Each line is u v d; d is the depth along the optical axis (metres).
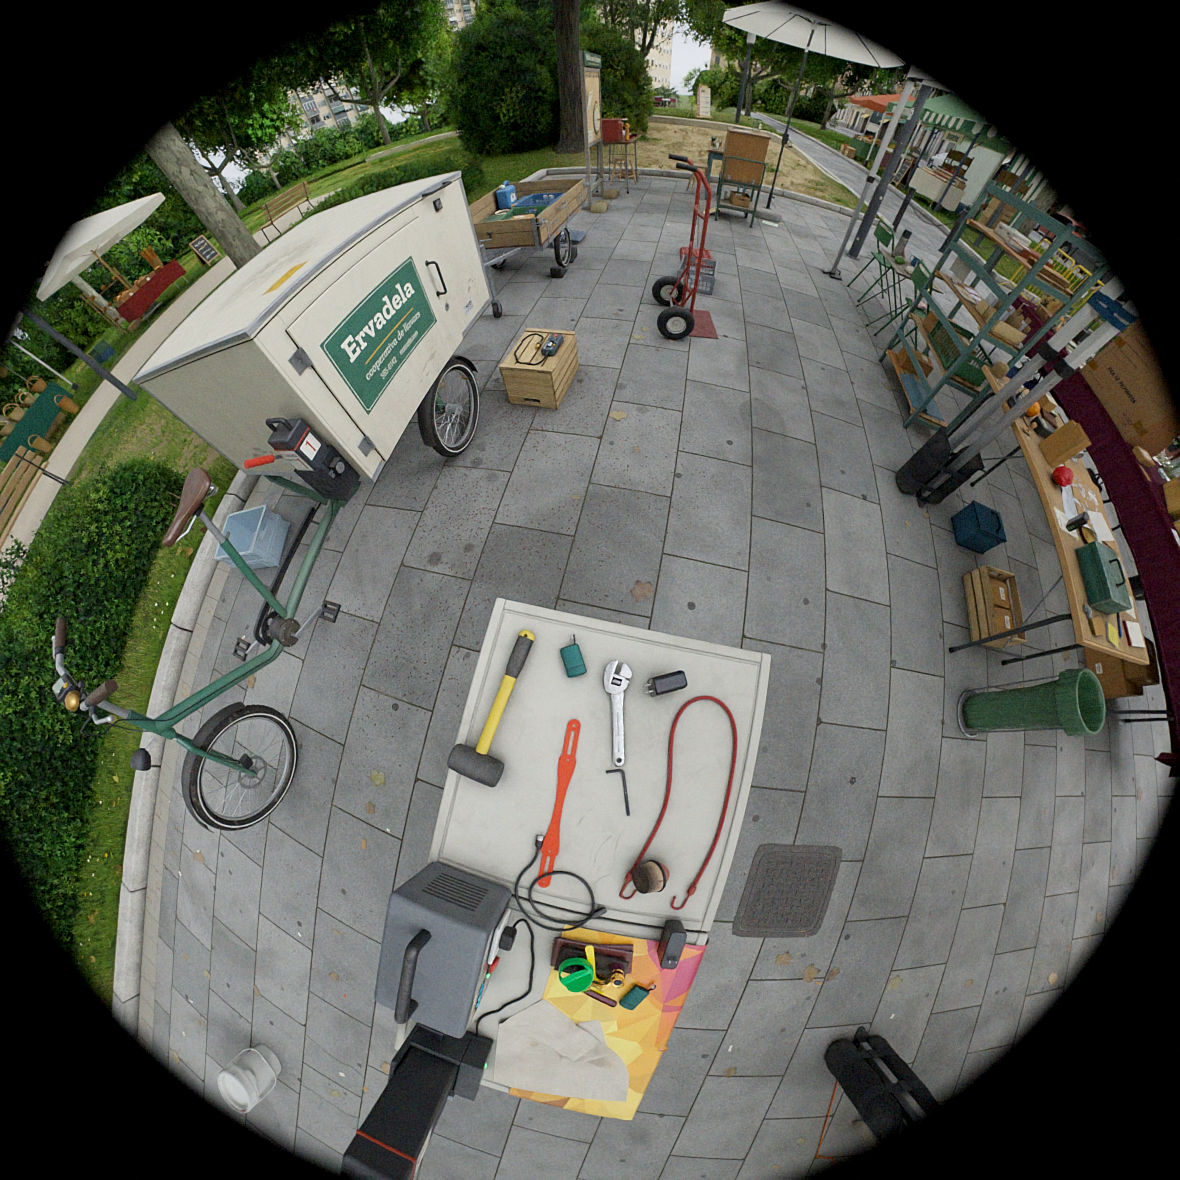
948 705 1.235
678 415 1.833
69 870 0.906
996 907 0.834
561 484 1.731
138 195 8.807
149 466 1.579
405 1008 0.325
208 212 1.627
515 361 1.702
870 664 1.350
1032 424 0.816
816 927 1.002
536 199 2.024
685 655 0.722
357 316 0.793
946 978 0.764
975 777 1.095
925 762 1.171
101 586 1.308
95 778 1.222
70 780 1.022
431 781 1.339
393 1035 0.907
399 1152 0.185
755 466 1.702
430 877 0.535
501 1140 0.680
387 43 5.075
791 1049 0.784
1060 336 0.546
